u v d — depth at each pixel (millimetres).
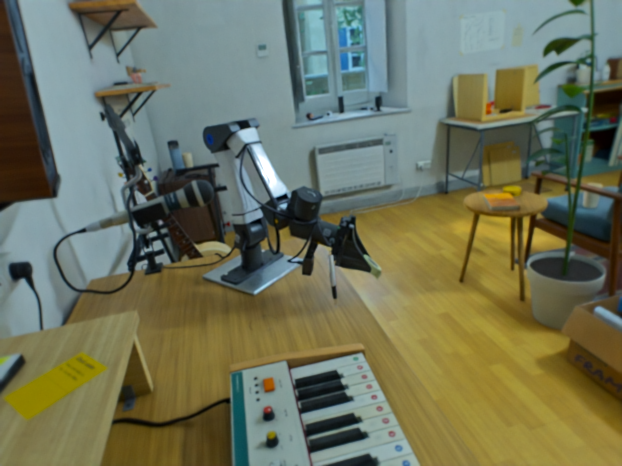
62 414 503
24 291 915
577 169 3909
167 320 985
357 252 937
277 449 541
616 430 1414
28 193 484
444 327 2038
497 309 2129
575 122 3407
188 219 3034
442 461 570
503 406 1557
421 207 3660
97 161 1643
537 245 2742
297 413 594
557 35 3723
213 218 2405
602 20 3777
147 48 2998
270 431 551
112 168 1847
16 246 918
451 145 3854
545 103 3935
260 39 3155
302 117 3849
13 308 860
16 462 444
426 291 2363
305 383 662
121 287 769
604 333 1513
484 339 1922
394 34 3538
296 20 3281
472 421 1509
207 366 812
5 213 900
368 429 575
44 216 1084
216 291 1092
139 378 742
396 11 3441
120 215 755
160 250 1453
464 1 3421
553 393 1588
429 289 2379
